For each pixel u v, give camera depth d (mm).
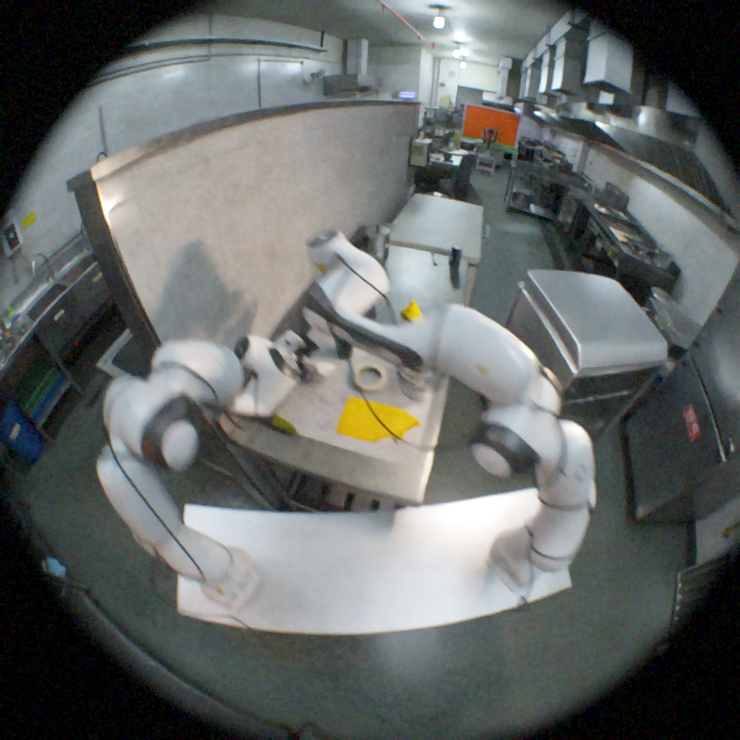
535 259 3619
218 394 507
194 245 608
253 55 2835
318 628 648
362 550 826
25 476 1223
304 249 1153
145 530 370
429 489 1680
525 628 1093
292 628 638
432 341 476
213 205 620
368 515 904
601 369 1137
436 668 980
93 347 2277
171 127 2393
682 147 954
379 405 1008
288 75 3818
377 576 772
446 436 1918
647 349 1159
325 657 1011
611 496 1584
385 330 505
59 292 1679
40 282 1537
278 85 3749
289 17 2586
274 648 1011
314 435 935
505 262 3467
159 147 389
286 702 787
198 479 1605
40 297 1489
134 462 355
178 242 556
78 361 2139
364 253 595
